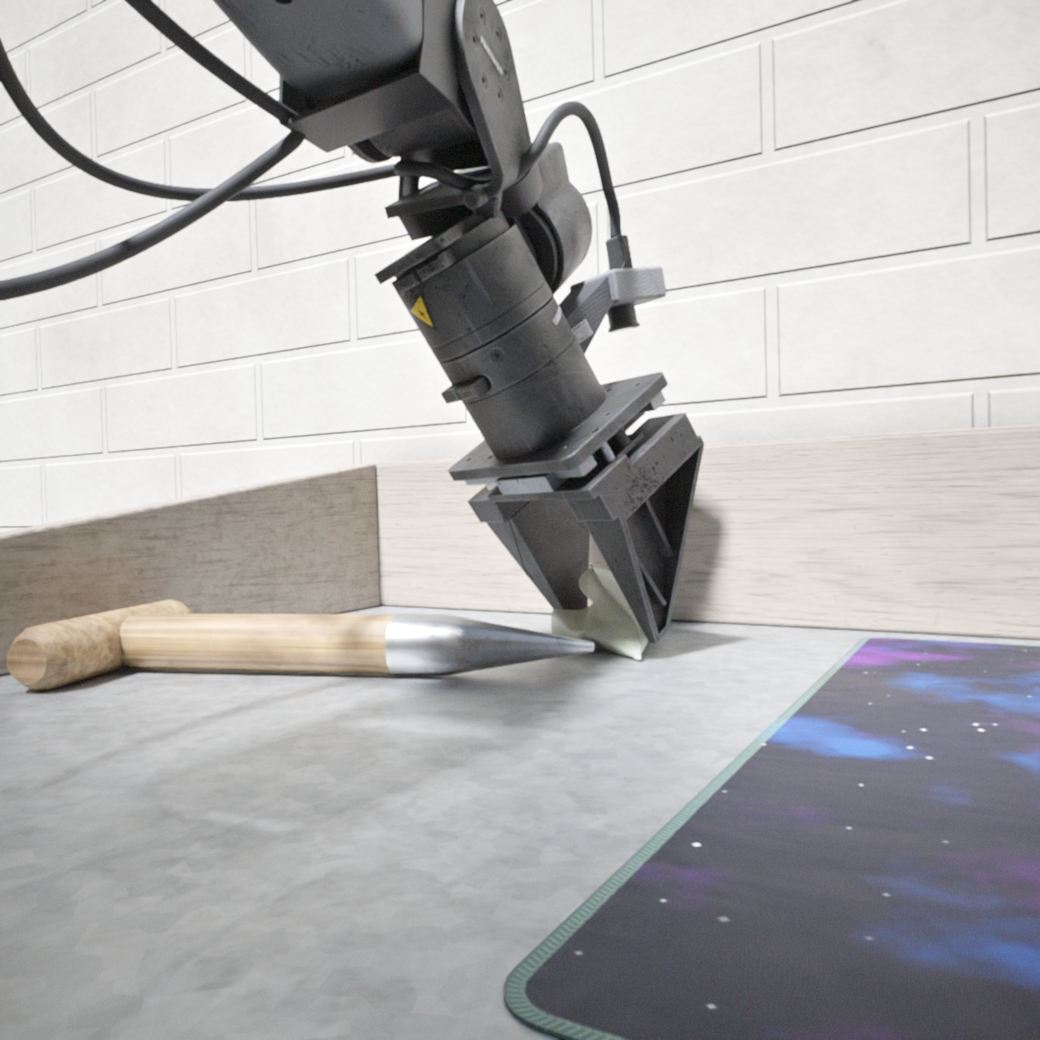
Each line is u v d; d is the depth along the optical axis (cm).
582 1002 13.0
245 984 13.8
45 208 91.1
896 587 46.5
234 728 30.0
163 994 13.6
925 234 47.9
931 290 47.8
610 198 43.0
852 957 14.0
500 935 15.2
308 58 29.9
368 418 69.1
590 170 58.3
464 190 35.4
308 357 72.2
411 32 29.0
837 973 13.6
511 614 58.5
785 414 52.2
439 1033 12.4
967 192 46.8
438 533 62.2
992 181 46.2
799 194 51.3
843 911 15.6
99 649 38.7
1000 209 46.0
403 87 30.4
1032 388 45.5
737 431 53.7
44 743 28.7
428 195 36.7
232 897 17.0
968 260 46.9
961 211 47.0
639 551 40.6
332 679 38.1
